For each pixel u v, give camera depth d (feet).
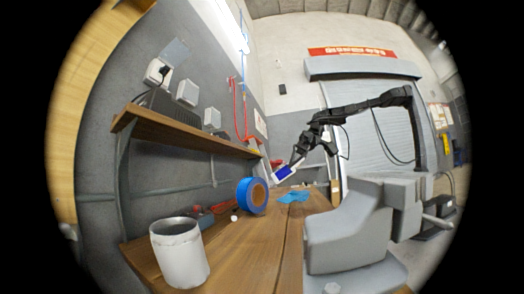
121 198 0.538
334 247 0.303
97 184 0.421
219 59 2.610
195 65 1.741
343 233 0.313
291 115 7.665
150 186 0.923
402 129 5.010
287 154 7.408
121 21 0.327
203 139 1.082
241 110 3.799
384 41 5.702
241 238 0.764
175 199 1.194
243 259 0.520
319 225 0.430
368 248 0.257
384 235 0.245
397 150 5.024
